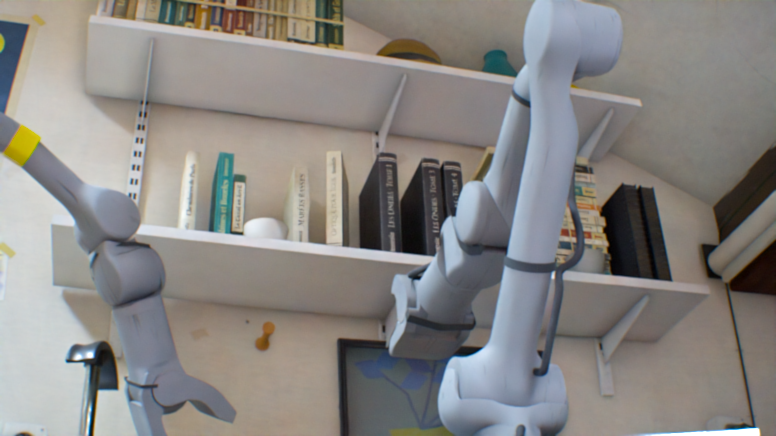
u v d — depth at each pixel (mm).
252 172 1937
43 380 1602
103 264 1195
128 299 1199
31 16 1994
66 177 1201
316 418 1701
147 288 1214
